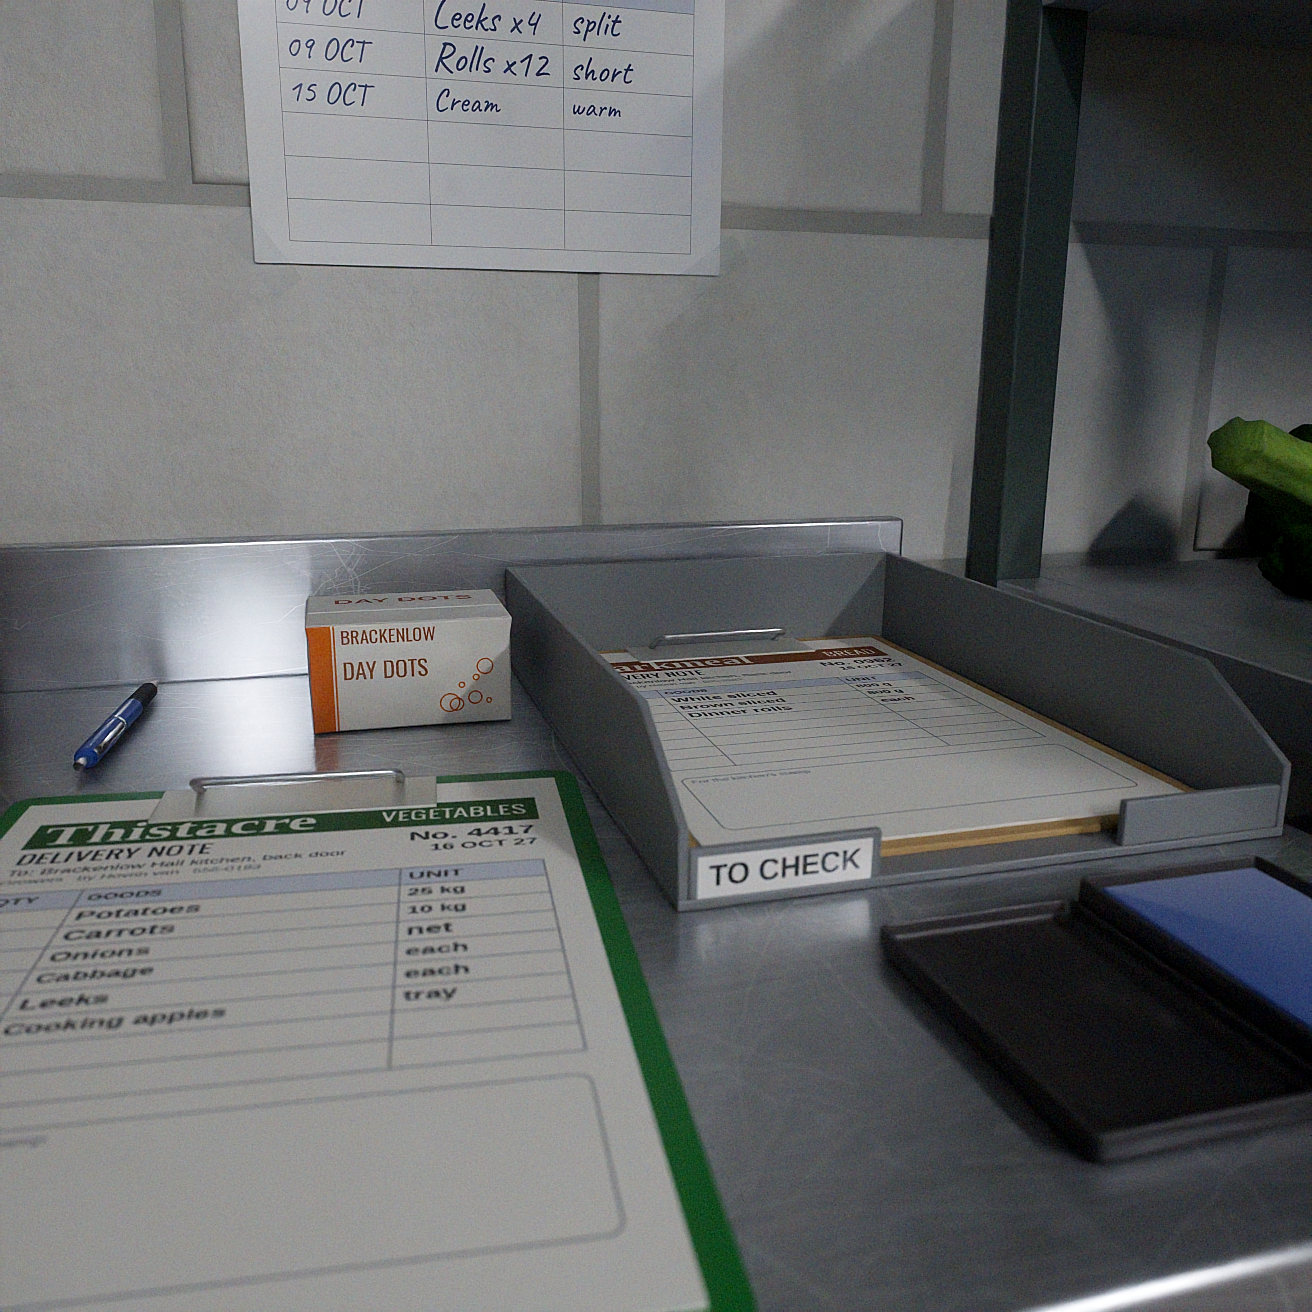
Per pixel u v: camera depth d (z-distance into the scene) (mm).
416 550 692
